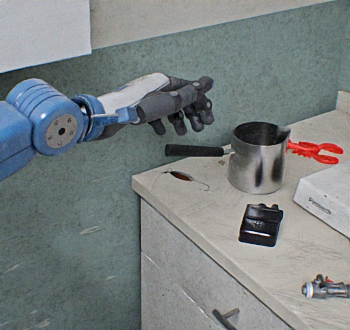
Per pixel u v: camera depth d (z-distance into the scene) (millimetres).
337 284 988
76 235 1313
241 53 1360
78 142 865
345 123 1525
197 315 1267
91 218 1317
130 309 1504
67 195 1257
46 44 935
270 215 1140
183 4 1222
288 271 1050
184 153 1192
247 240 1111
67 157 1219
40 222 1247
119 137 1269
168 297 1353
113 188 1317
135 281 1473
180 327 1344
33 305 1328
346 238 1131
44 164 1196
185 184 1276
